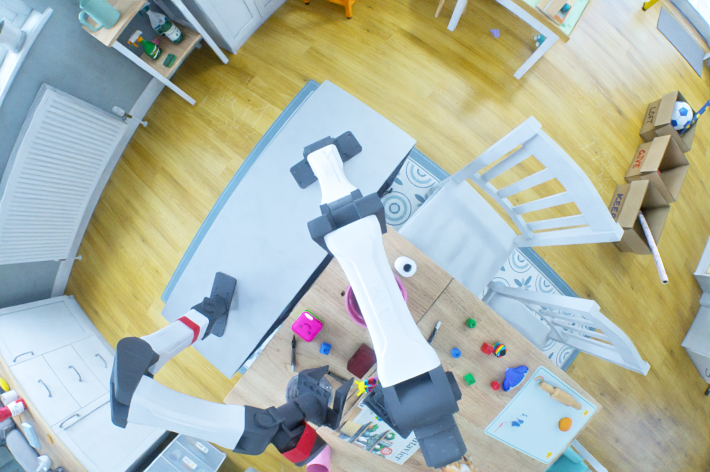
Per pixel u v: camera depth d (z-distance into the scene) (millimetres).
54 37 699
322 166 473
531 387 666
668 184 1125
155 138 1516
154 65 1163
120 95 1256
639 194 1080
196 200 1503
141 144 1526
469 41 1356
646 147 1194
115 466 934
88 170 1267
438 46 1373
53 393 962
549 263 1367
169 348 414
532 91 1339
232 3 1122
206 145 1489
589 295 1348
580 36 1282
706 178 1212
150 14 973
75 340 1350
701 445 1238
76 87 964
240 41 1420
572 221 616
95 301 1598
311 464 661
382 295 265
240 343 716
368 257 278
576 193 533
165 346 407
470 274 961
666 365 1291
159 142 1514
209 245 714
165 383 1568
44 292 1436
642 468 1311
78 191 1280
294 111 1444
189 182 1503
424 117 1397
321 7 1413
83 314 1593
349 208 362
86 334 1465
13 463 1259
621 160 1299
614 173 1308
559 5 758
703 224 1231
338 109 678
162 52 1158
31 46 632
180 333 470
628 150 1290
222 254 712
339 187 409
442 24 1364
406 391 239
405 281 688
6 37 515
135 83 1297
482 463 685
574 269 1354
